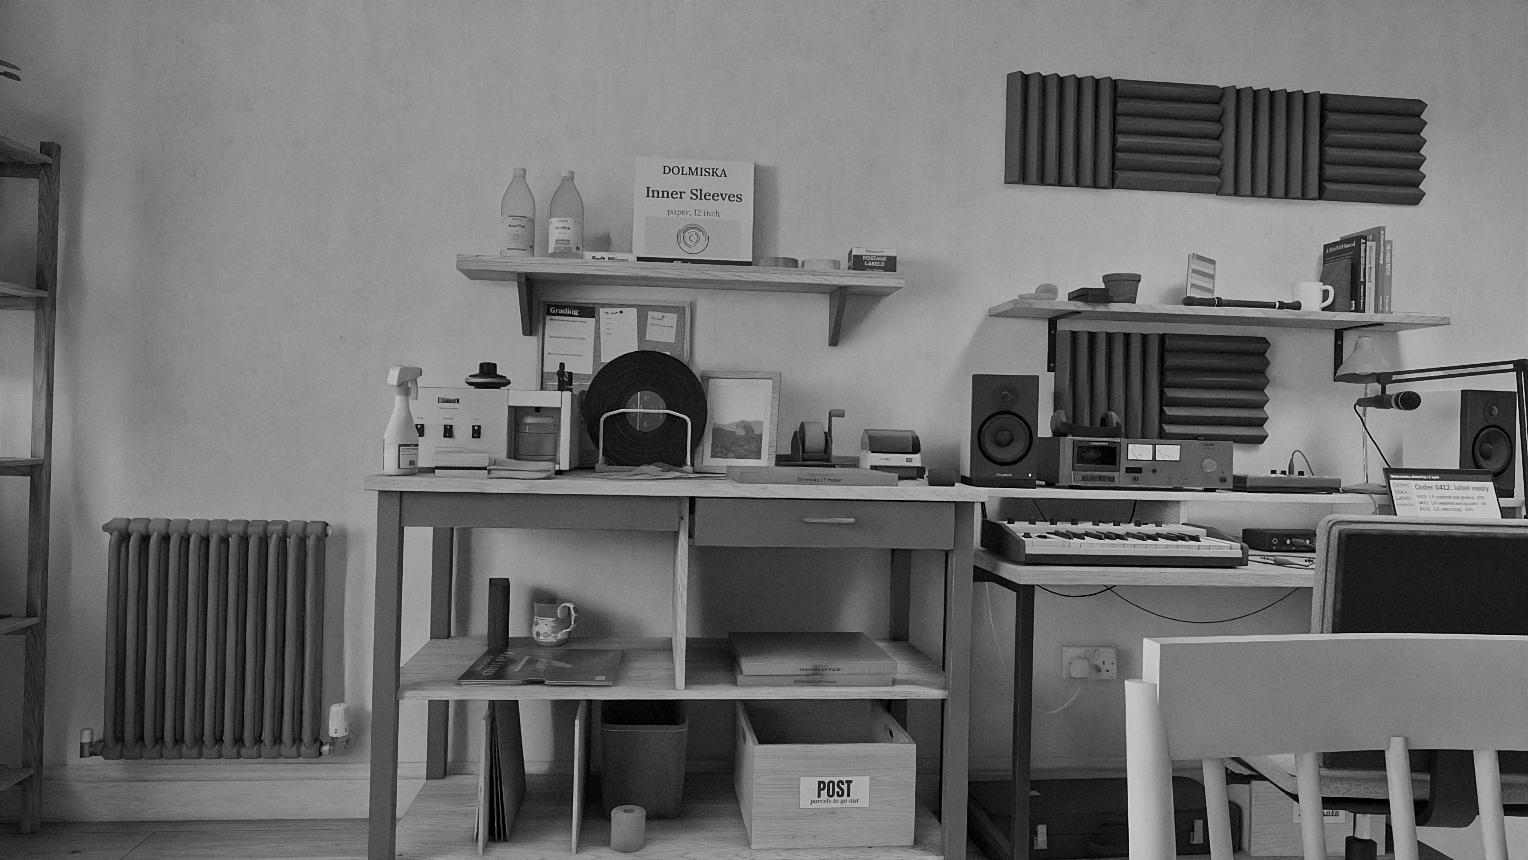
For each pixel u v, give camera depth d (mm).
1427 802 1769
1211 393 2860
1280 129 2880
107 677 2475
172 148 2600
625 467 2463
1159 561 2195
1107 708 2856
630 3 2723
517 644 2542
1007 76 2823
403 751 2655
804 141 2771
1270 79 2912
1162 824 659
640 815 2179
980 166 2822
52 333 2499
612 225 2716
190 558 2497
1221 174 2876
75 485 2573
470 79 2678
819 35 2776
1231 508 2896
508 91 2689
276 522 2542
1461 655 713
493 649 2423
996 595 2823
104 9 2584
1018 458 2521
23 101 2563
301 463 2631
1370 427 2941
